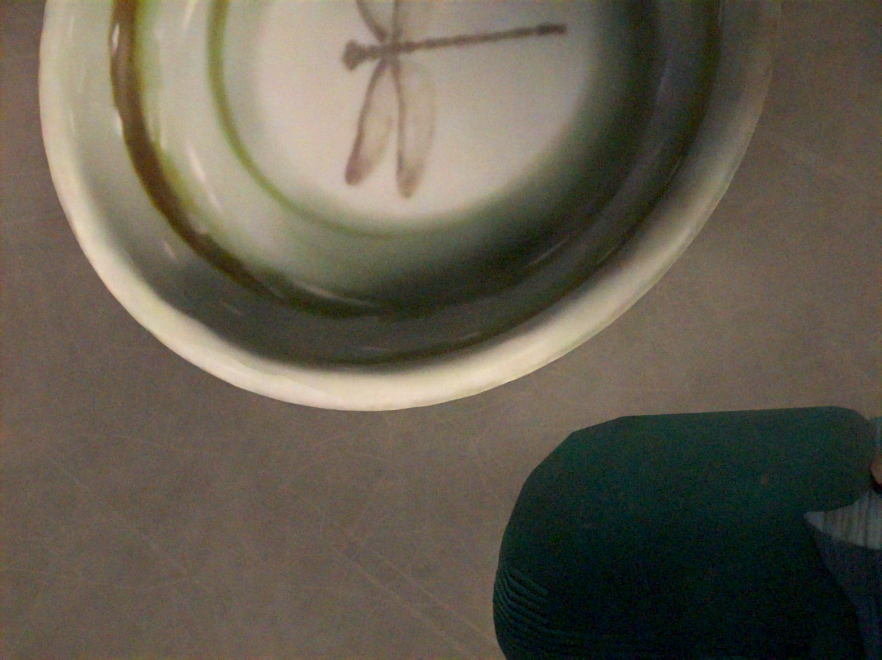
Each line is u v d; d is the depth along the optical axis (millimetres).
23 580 252
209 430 246
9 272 261
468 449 233
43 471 254
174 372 249
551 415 230
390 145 234
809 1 227
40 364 257
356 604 234
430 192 231
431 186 231
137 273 227
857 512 89
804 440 93
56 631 249
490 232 227
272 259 235
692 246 227
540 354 207
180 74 244
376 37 238
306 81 240
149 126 242
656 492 93
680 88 218
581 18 228
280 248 235
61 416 254
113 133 239
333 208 235
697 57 217
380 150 235
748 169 226
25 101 265
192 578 243
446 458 234
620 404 227
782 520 90
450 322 222
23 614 251
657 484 93
